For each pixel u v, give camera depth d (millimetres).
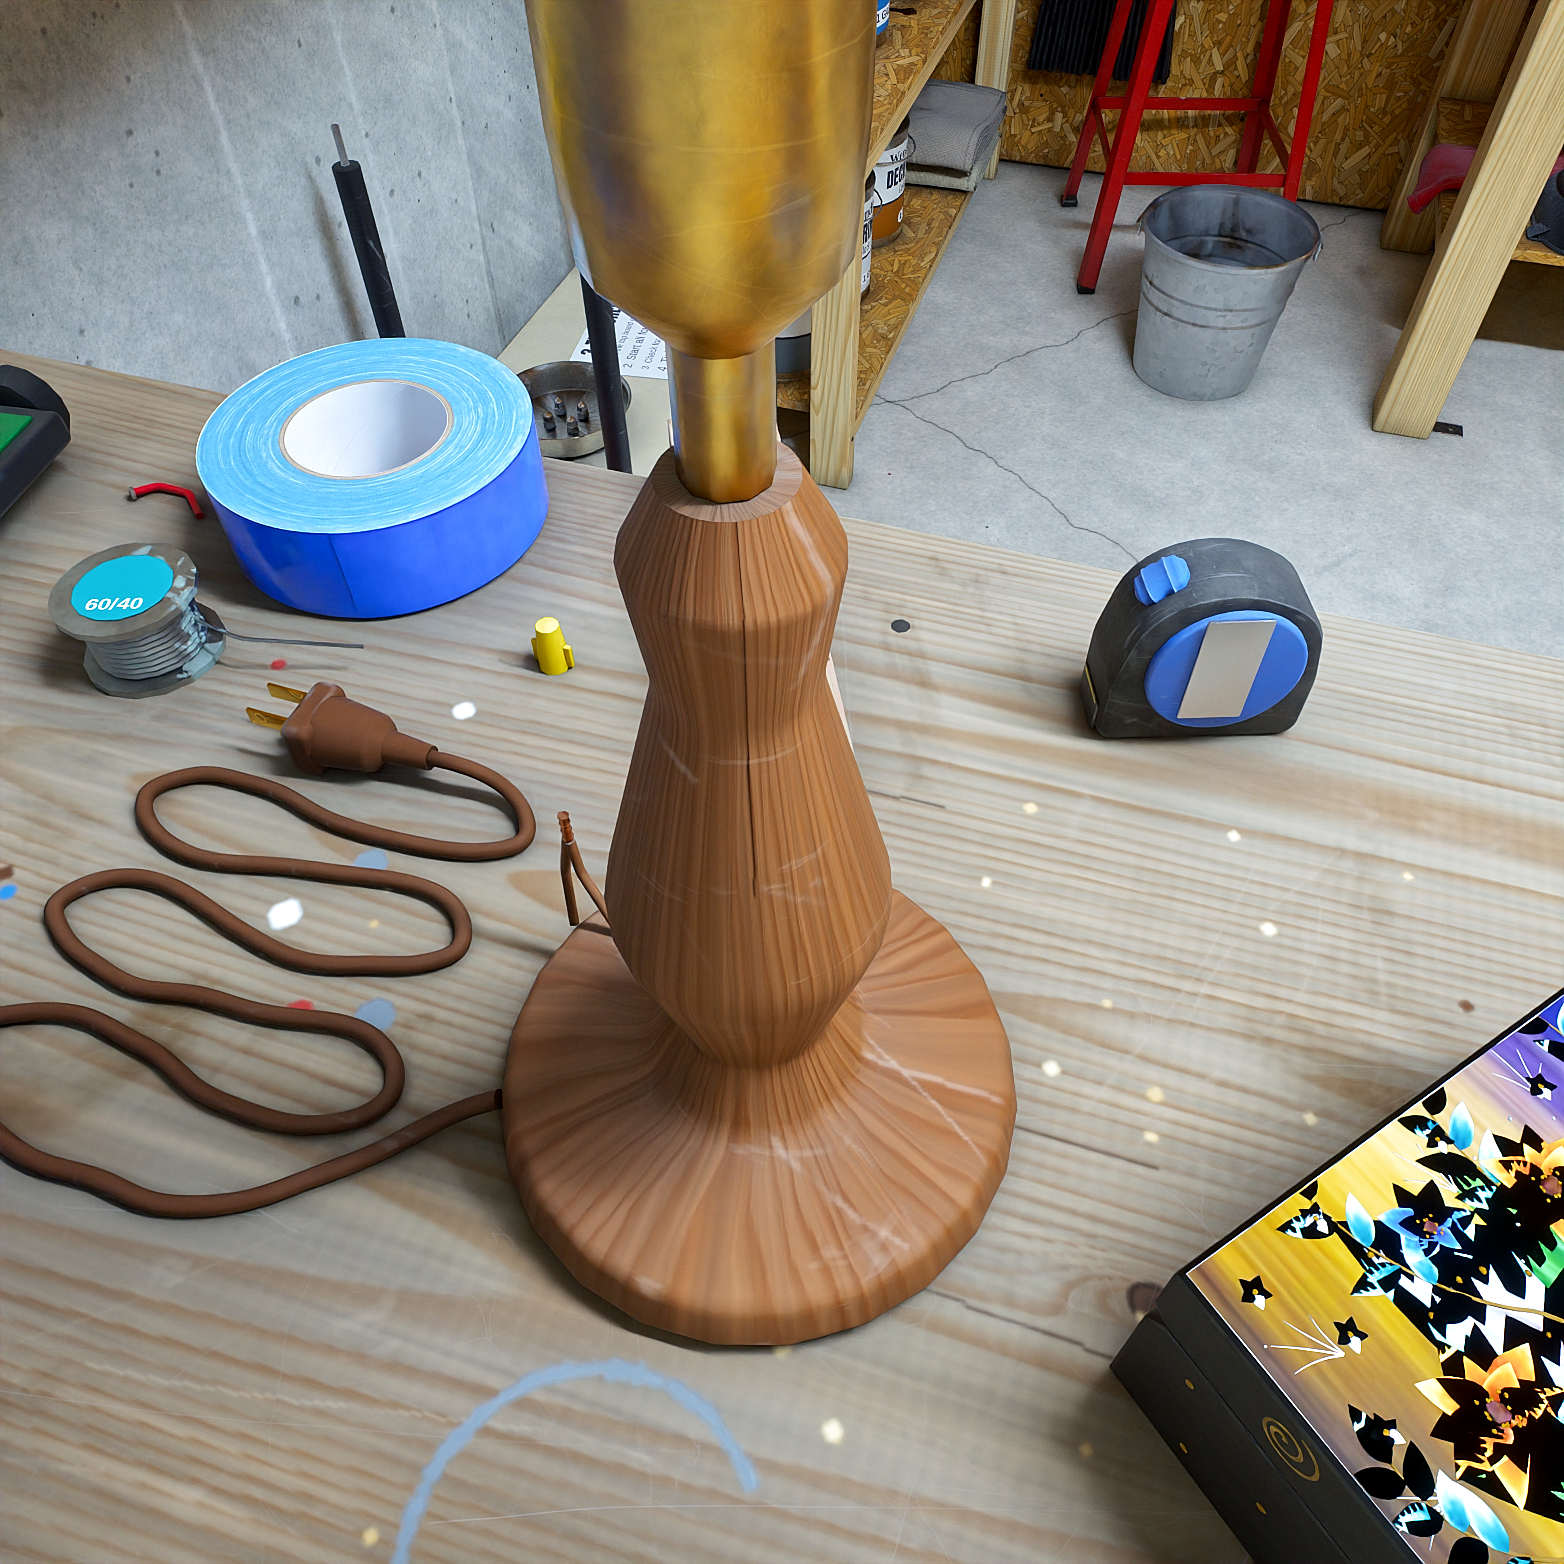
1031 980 384
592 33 132
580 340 1507
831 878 249
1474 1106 279
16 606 497
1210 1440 277
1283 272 1938
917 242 2252
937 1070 337
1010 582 500
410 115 1267
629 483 544
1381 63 2351
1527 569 1850
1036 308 2331
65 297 923
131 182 955
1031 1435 303
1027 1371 312
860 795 254
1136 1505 293
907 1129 326
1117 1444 301
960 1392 309
